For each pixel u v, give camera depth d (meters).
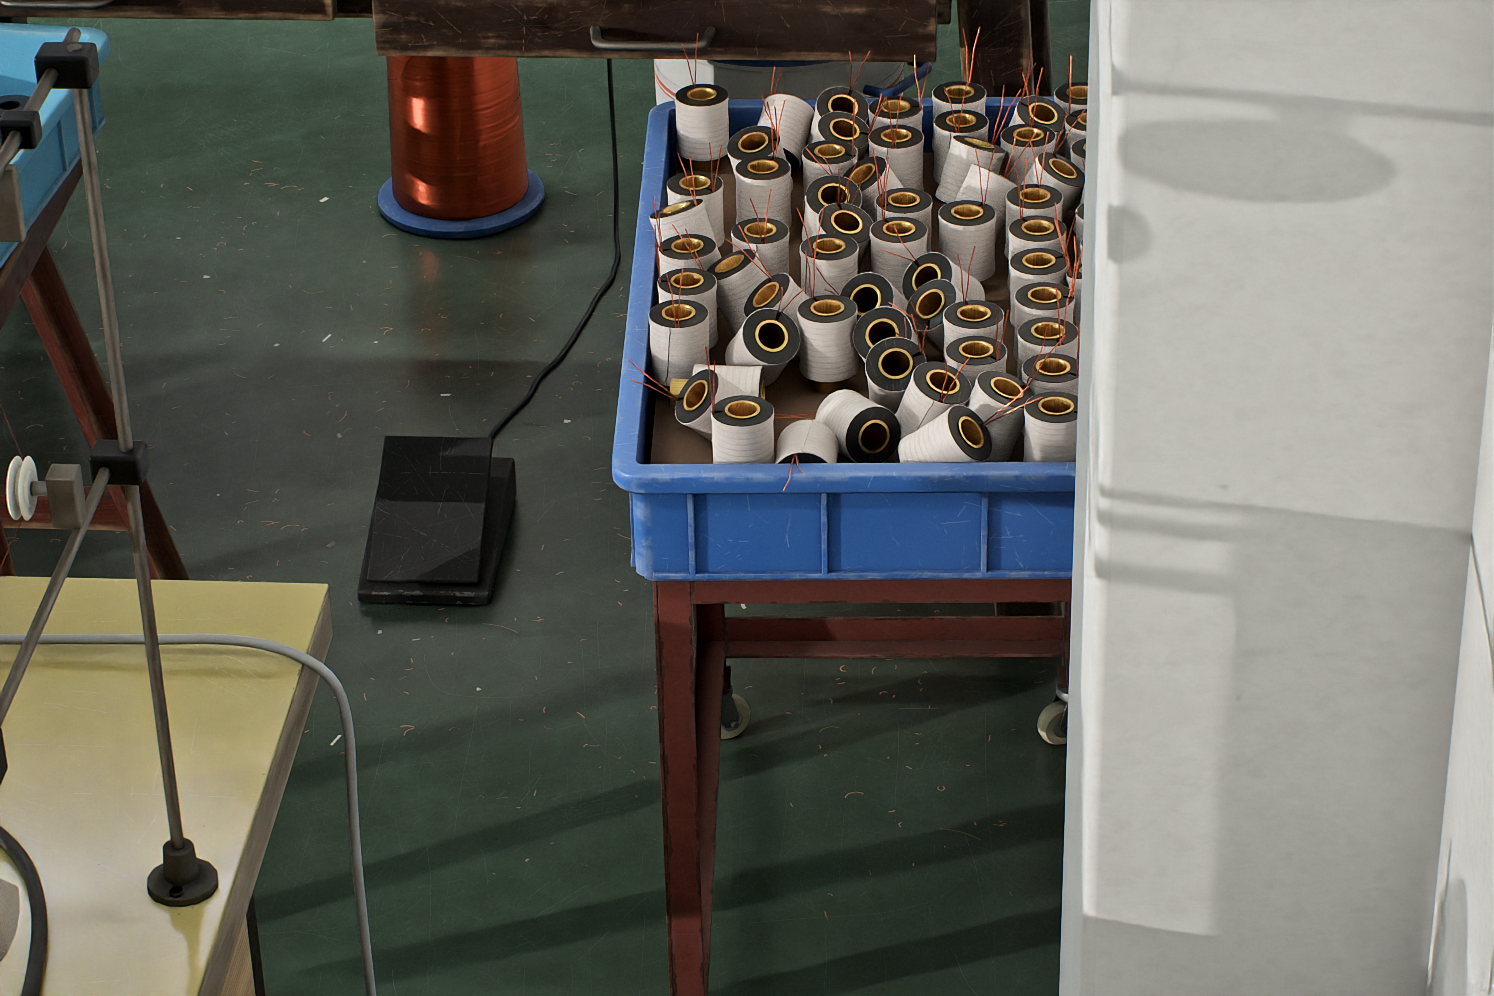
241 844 1.627
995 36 2.851
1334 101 1.435
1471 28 1.414
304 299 3.698
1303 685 1.583
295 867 2.878
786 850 2.883
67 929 1.576
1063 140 2.597
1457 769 1.567
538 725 3.039
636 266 2.522
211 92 4.133
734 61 3.441
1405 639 1.566
